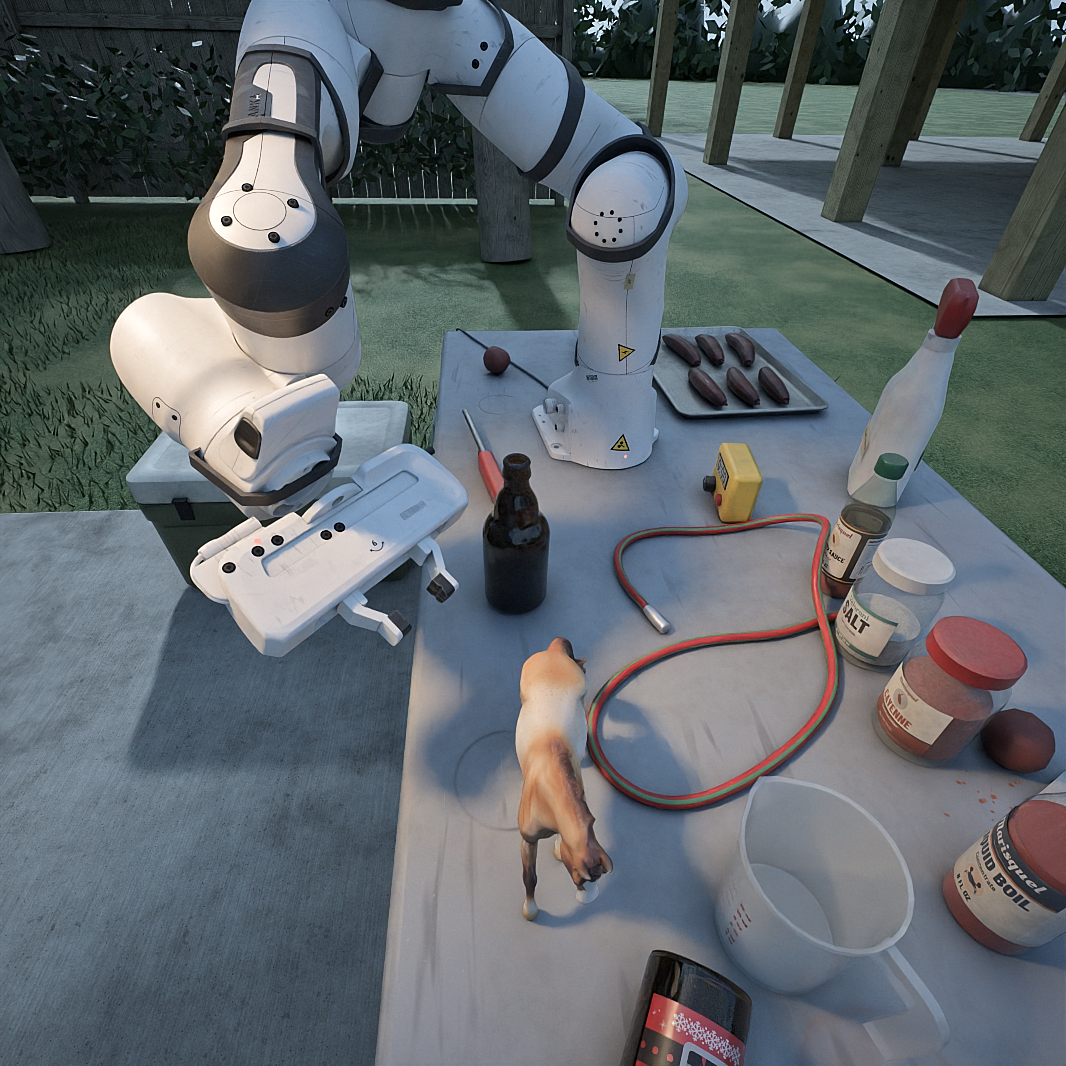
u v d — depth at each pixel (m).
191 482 1.436
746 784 0.484
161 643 1.539
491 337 1.265
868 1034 0.367
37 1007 0.952
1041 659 0.602
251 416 0.374
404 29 0.580
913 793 0.489
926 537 0.754
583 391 0.827
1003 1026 0.371
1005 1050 0.362
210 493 1.458
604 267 0.660
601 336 0.762
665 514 0.783
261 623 0.373
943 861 0.448
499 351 1.090
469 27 0.622
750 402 1.020
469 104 0.666
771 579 0.688
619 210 0.605
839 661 0.596
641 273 0.678
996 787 0.494
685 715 0.543
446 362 1.158
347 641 1.555
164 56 5.297
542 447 0.912
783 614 0.645
